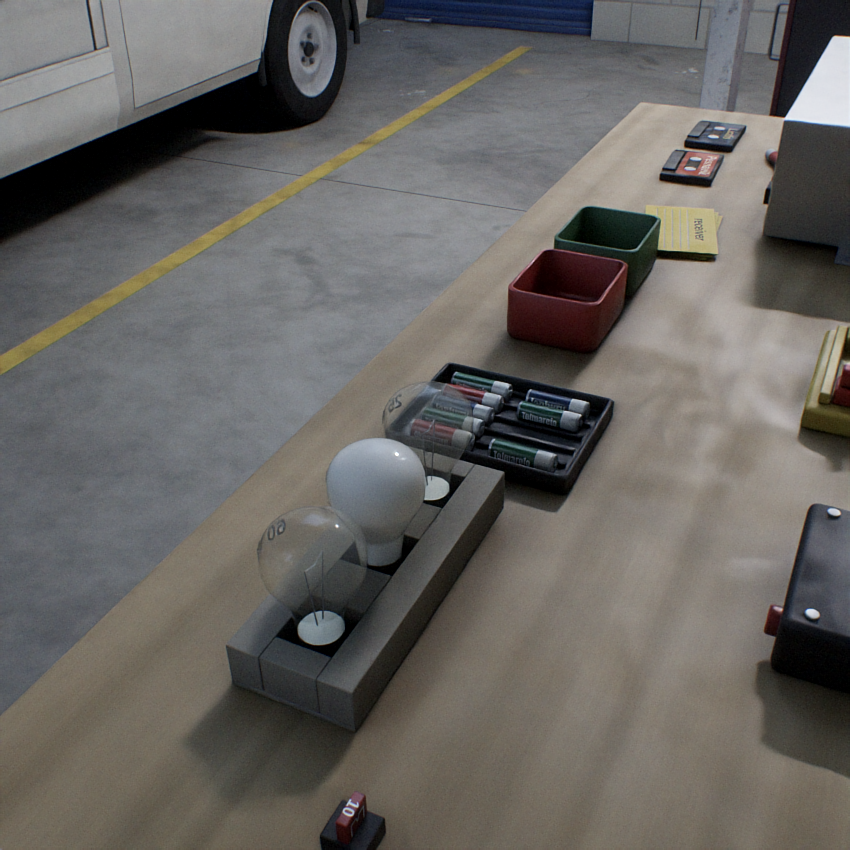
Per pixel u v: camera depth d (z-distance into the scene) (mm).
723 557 625
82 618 1842
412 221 3458
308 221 3476
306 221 3477
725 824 466
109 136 4358
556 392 773
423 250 3245
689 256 1007
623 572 615
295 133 4344
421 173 3876
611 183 1198
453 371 808
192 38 3551
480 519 628
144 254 3259
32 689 544
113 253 3271
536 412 742
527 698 532
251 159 4057
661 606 589
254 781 491
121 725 522
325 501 681
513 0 5949
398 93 4864
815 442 729
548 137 4230
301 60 4298
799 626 521
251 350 2697
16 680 1717
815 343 855
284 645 525
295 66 4262
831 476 694
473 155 4048
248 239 3350
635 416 763
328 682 503
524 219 1106
